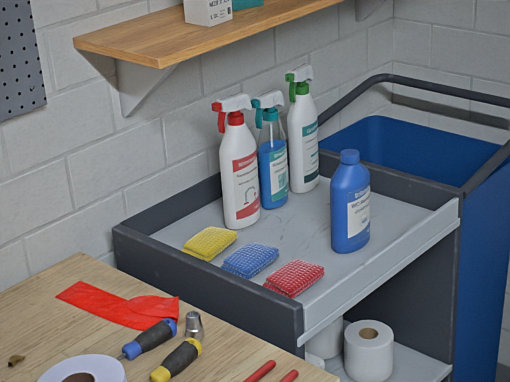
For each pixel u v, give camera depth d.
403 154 2.308
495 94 2.298
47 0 1.575
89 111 1.711
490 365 2.270
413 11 2.375
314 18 2.165
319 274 1.628
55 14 1.595
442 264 1.903
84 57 1.669
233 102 1.738
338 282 1.545
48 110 1.638
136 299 1.582
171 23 1.684
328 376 1.361
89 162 1.745
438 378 1.964
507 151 1.923
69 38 1.632
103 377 1.286
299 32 2.135
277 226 1.845
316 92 2.250
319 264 1.699
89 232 1.792
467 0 2.254
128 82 1.720
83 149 1.726
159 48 1.541
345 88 2.342
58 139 1.673
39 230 1.697
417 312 2.005
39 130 1.634
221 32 1.608
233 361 1.409
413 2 2.365
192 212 1.924
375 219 1.848
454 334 1.972
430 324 1.991
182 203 1.892
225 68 1.971
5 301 1.608
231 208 1.819
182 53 1.526
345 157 1.667
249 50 2.015
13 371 1.419
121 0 1.700
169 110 1.876
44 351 1.463
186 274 1.638
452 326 1.953
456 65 2.346
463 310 2.040
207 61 1.922
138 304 1.565
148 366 1.410
